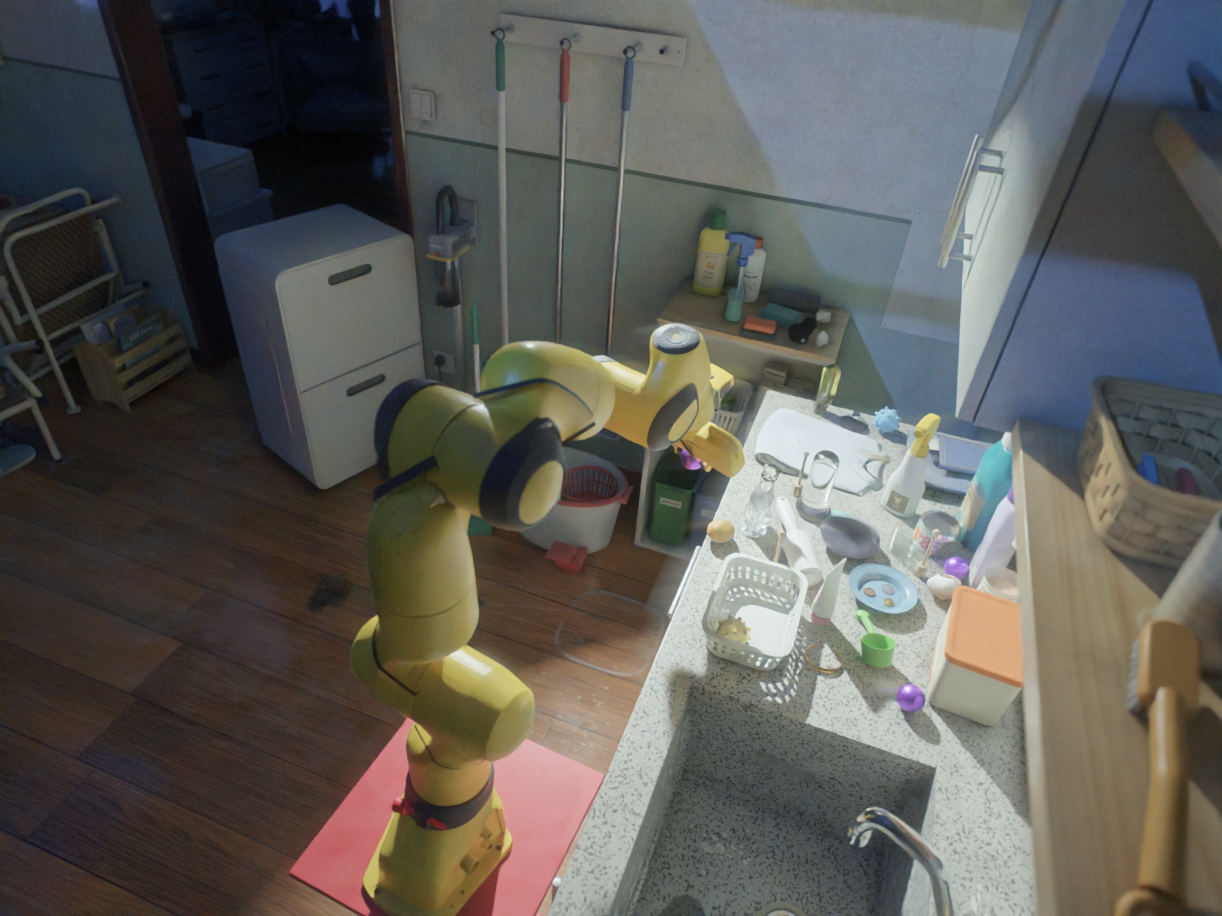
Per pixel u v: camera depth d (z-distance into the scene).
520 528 0.792
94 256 3.320
